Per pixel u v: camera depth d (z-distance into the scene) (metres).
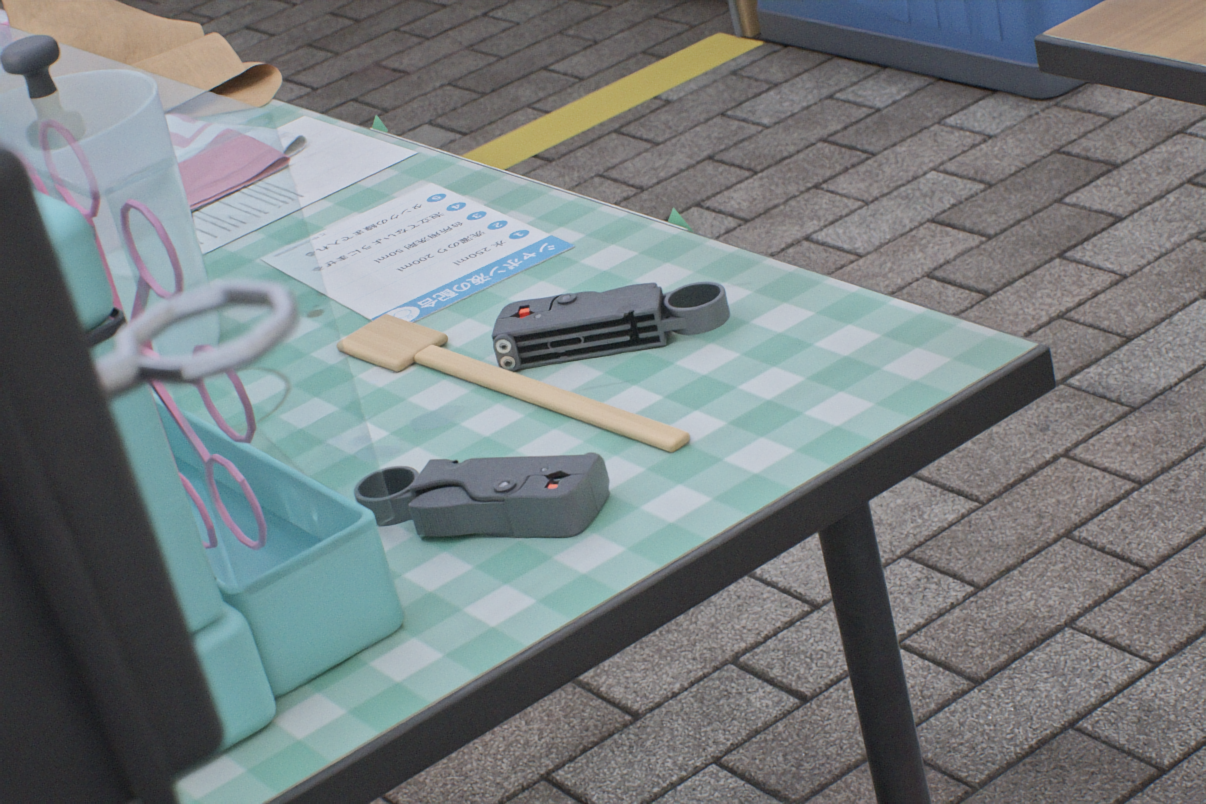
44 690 0.365
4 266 0.345
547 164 3.342
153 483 0.895
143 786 0.370
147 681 0.374
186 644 0.377
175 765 0.380
